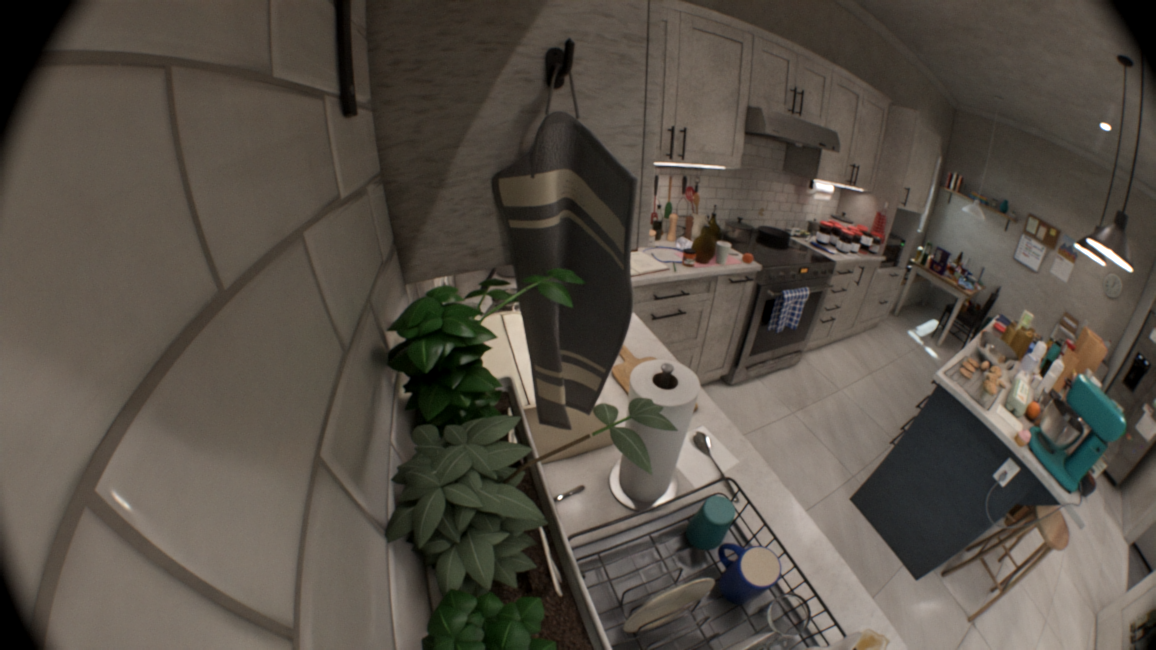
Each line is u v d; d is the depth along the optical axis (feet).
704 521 1.716
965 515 2.807
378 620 0.360
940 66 5.332
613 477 2.335
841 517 4.755
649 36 0.970
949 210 9.984
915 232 7.751
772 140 6.525
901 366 8.223
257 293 0.291
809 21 4.812
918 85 6.567
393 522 0.524
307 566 0.267
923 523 3.502
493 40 0.834
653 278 5.108
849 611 1.413
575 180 1.201
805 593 1.576
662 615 1.459
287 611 0.197
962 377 3.100
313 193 0.454
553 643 0.391
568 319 1.615
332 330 0.510
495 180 1.120
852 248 6.980
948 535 3.036
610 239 1.240
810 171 6.366
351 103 0.572
